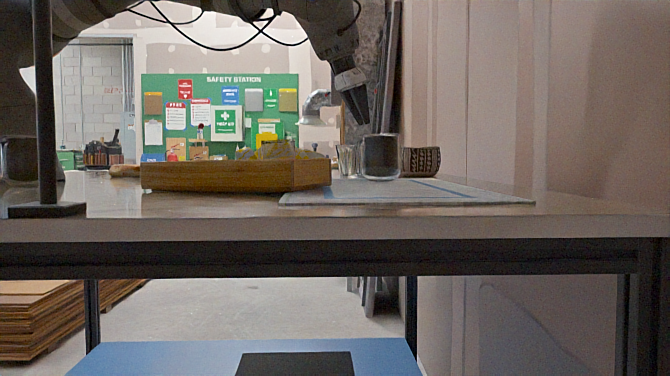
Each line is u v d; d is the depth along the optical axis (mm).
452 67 1862
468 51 1658
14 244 582
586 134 909
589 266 607
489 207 675
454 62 1833
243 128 6924
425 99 2375
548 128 1065
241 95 7011
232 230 580
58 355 2637
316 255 604
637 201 761
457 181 1277
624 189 794
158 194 900
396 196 799
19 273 584
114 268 588
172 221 577
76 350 2703
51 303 2664
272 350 2048
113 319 3205
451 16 1874
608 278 838
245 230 580
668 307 613
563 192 998
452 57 1861
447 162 1943
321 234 583
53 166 604
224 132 6880
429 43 2273
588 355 904
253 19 1153
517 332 1241
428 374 2327
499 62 1359
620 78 804
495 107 1392
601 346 861
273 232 581
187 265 590
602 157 857
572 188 962
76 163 8958
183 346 2093
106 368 1881
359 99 1144
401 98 3126
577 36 941
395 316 3250
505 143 1317
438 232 588
